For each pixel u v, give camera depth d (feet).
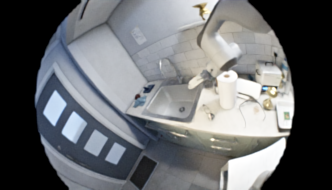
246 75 2.027
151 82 4.695
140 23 2.409
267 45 0.978
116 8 1.982
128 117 4.076
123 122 4.532
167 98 4.130
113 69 3.398
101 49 2.835
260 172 0.539
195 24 1.422
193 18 1.731
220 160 3.149
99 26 2.459
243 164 0.877
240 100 1.729
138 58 3.824
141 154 5.429
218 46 0.789
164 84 3.885
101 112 3.621
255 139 1.234
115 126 4.114
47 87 1.450
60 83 2.035
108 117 3.893
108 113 3.897
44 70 1.104
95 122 3.425
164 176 3.810
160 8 1.780
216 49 0.813
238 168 0.888
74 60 2.193
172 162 4.233
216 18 0.501
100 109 3.583
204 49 0.955
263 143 1.154
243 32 1.280
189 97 3.581
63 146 1.950
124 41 3.321
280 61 0.846
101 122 3.602
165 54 3.110
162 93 3.911
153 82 4.575
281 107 0.831
